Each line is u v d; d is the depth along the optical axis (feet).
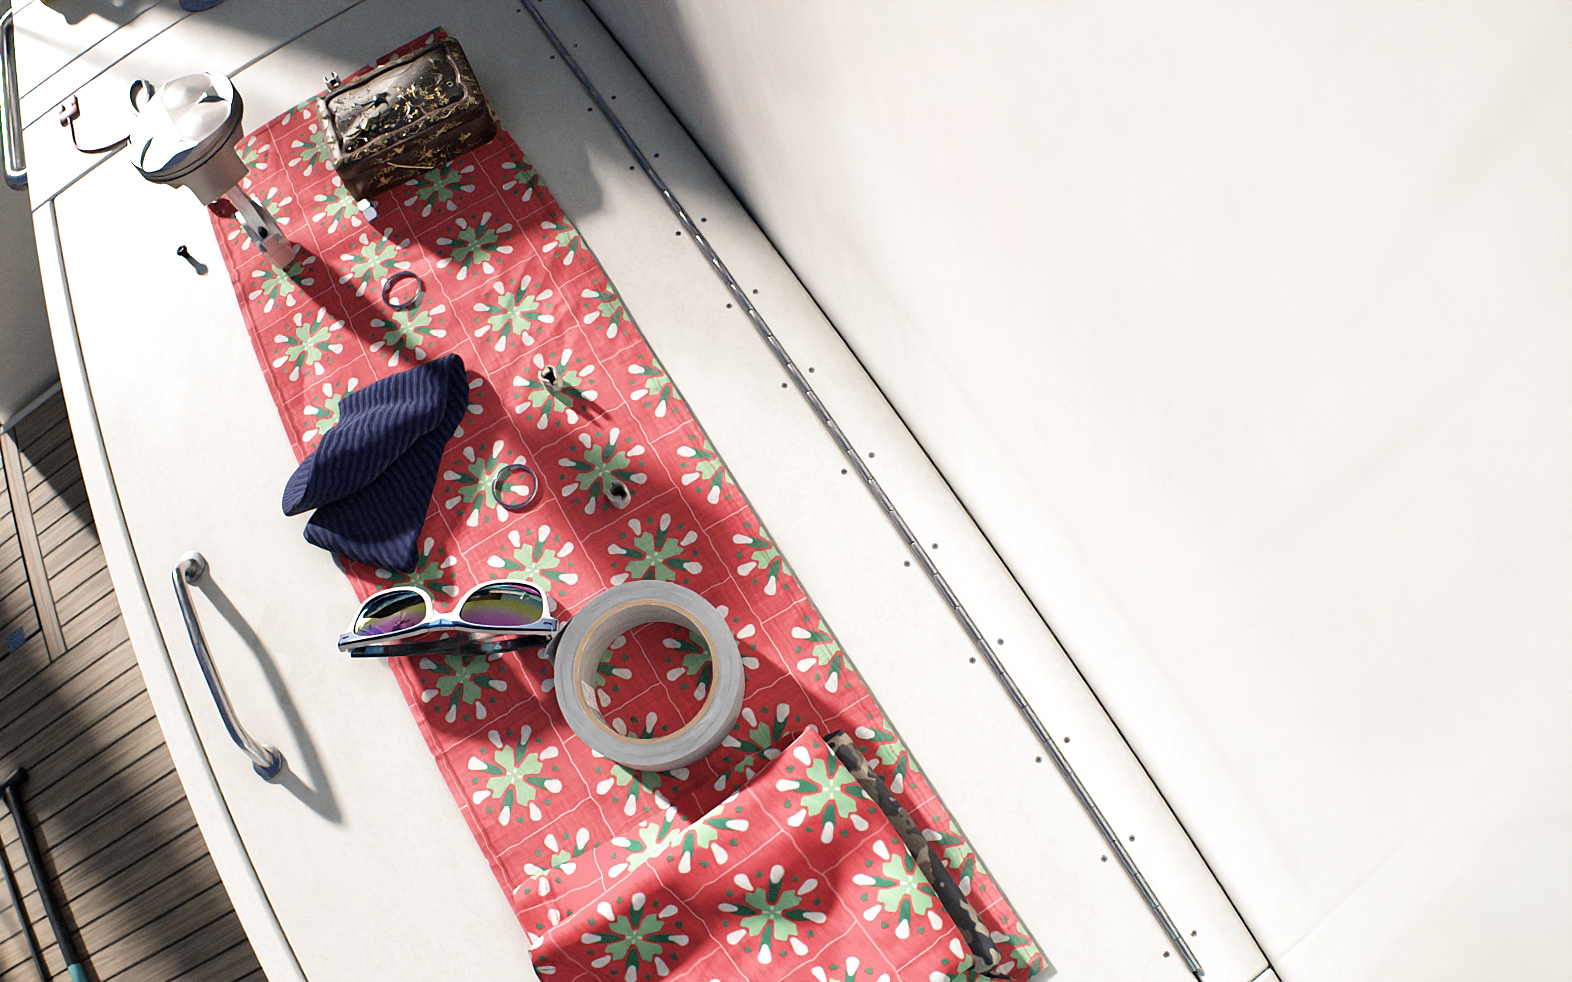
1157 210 1.055
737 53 1.947
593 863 1.955
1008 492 1.944
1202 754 1.713
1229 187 0.924
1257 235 0.925
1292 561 1.163
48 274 2.555
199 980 4.595
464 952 1.933
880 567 2.172
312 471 2.141
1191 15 0.829
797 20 1.609
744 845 1.865
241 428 2.344
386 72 2.495
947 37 1.237
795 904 1.865
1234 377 1.090
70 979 4.569
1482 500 0.800
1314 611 1.167
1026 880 1.946
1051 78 1.091
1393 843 1.216
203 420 2.357
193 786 2.056
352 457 2.176
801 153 1.951
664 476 2.246
